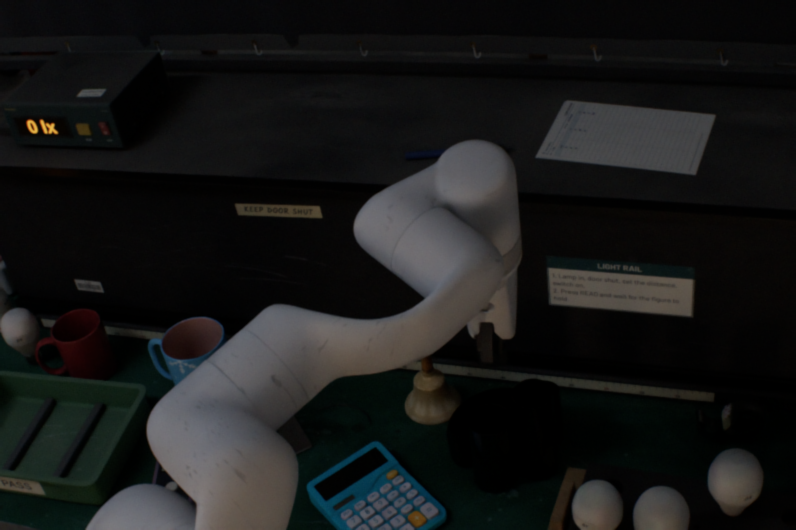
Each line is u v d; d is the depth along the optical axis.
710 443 1.425
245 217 1.535
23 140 1.646
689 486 1.338
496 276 0.933
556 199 1.345
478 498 1.417
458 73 1.631
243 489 0.817
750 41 1.438
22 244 1.730
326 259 1.541
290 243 1.542
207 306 1.687
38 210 1.663
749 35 1.433
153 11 1.710
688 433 1.445
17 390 1.691
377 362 0.911
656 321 1.416
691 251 1.325
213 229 1.571
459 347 1.559
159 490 0.939
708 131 1.411
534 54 1.567
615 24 1.485
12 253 1.753
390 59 1.635
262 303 1.643
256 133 1.582
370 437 1.531
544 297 1.449
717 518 1.293
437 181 0.970
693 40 1.464
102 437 1.605
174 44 1.741
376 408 1.574
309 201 1.478
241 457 0.816
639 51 1.499
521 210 1.360
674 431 1.452
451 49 1.592
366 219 0.962
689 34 1.461
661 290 1.379
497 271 0.931
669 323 1.411
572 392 1.538
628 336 1.448
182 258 1.632
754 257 1.301
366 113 1.578
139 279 1.696
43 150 1.647
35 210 1.665
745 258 1.306
